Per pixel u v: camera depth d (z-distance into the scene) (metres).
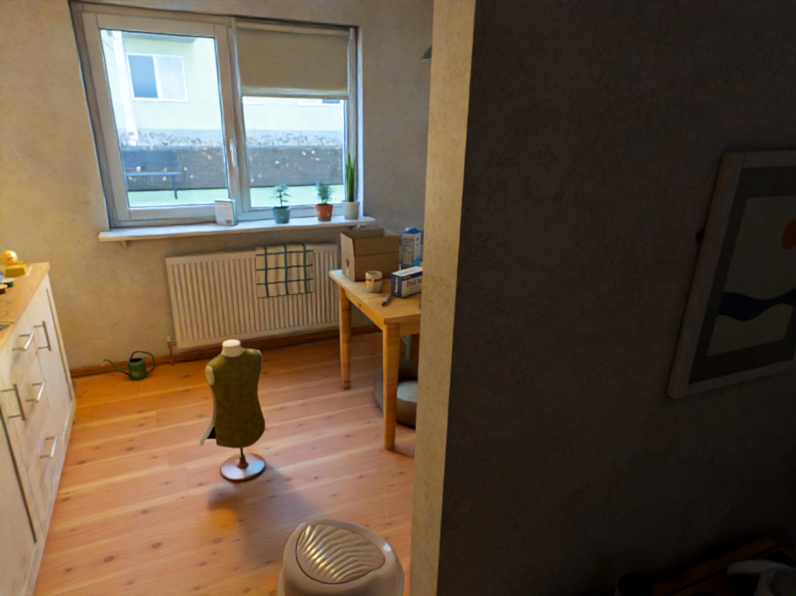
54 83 2.805
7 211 2.906
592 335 1.025
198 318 3.419
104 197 3.136
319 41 3.336
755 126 1.013
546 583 1.240
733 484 1.441
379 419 2.925
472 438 0.987
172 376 3.351
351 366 3.526
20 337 1.982
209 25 3.066
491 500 1.066
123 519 2.190
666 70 0.883
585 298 0.984
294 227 3.436
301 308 3.682
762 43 0.949
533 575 1.209
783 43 0.970
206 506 2.266
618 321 1.042
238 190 3.427
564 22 0.778
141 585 1.893
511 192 0.840
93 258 3.148
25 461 1.845
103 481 2.408
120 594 1.858
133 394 3.134
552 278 0.935
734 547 1.566
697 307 1.086
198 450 2.633
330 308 3.778
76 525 2.157
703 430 1.294
